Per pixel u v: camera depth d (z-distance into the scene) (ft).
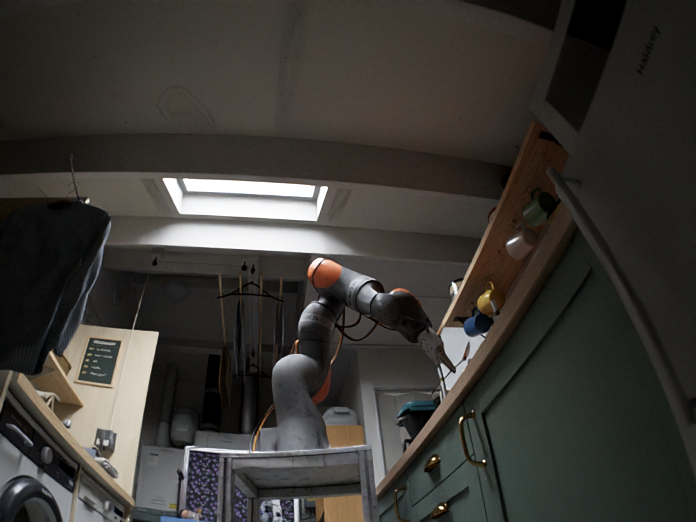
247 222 8.159
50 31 2.909
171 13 3.029
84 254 3.595
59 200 4.025
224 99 4.381
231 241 8.030
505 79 3.824
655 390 1.332
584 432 1.790
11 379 2.851
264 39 3.471
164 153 4.947
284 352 13.580
